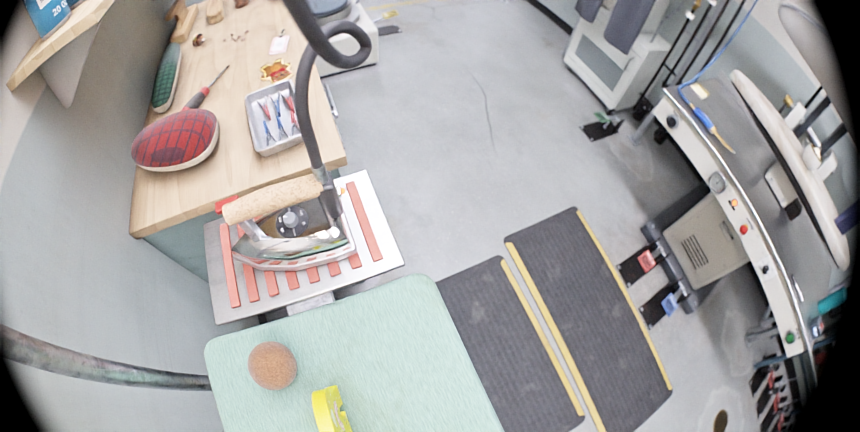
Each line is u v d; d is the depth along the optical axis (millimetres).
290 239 454
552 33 2578
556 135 1885
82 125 388
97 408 232
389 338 437
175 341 547
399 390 398
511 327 1283
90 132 416
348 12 1847
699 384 1081
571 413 1076
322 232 463
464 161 1736
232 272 480
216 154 613
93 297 335
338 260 502
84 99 395
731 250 1023
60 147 316
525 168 1735
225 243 505
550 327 1289
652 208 1646
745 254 941
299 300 475
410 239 1490
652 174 1785
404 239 1488
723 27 1195
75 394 203
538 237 1509
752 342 1154
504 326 1286
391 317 453
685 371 1133
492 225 1546
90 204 391
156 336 483
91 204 394
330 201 437
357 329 440
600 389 1124
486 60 2239
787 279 593
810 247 661
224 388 372
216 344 405
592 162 1794
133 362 375
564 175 1727
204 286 807
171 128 532
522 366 1194
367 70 2104
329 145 635
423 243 1482
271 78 731
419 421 376
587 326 1282
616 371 1163
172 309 589
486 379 1166
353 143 1764
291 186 397
